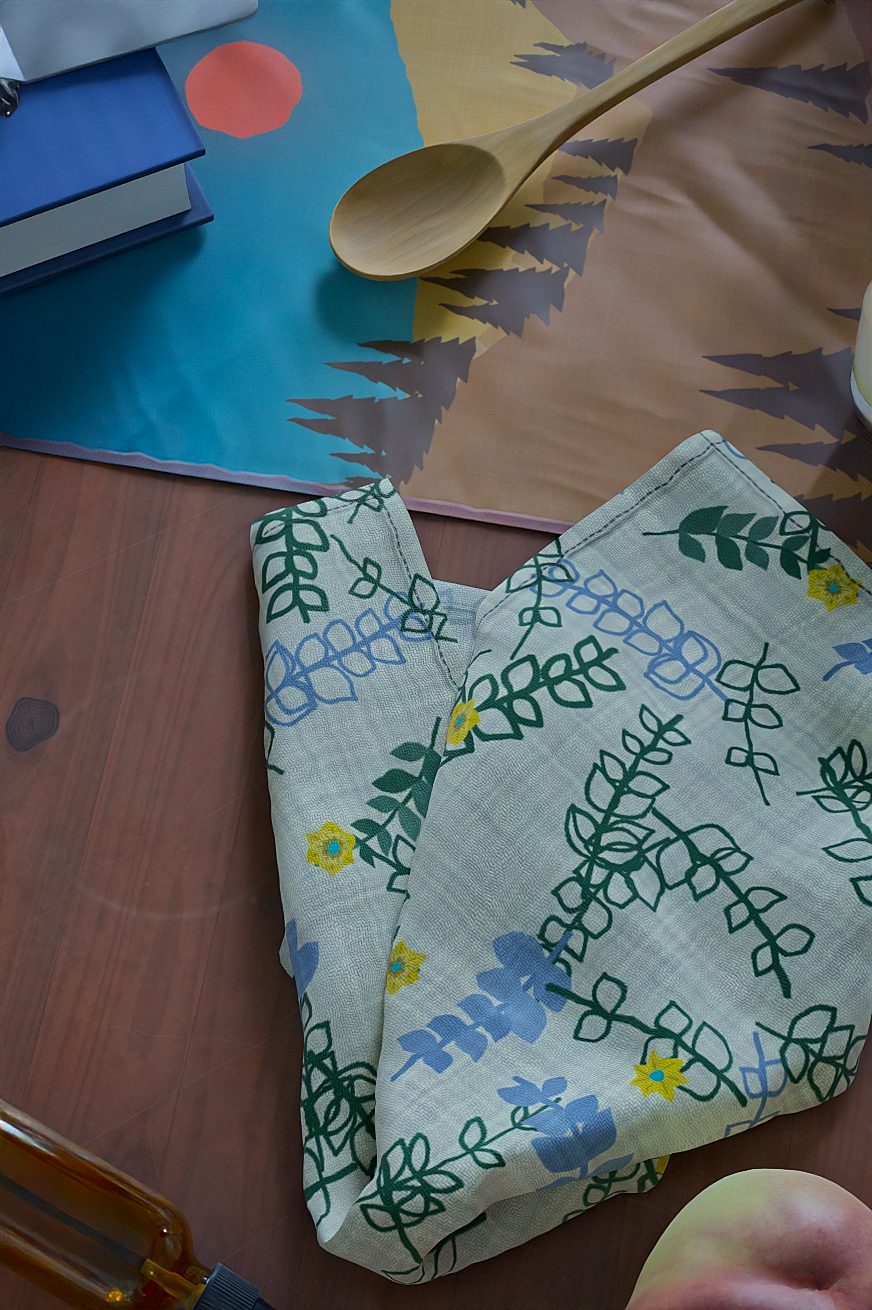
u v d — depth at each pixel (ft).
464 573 2.964
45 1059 2.715
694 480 2.997
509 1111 2.581
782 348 3.092
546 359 3.082
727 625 2.931
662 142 3.217
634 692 2.840
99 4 3.102
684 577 2.955
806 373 3.078
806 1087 2.670
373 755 2.826
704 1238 2.432
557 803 2.757
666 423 3.046
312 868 2.729
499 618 2.883
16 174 3.016
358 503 2.979
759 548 2.970
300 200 3.174
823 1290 2.394
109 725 2.878
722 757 2.826
